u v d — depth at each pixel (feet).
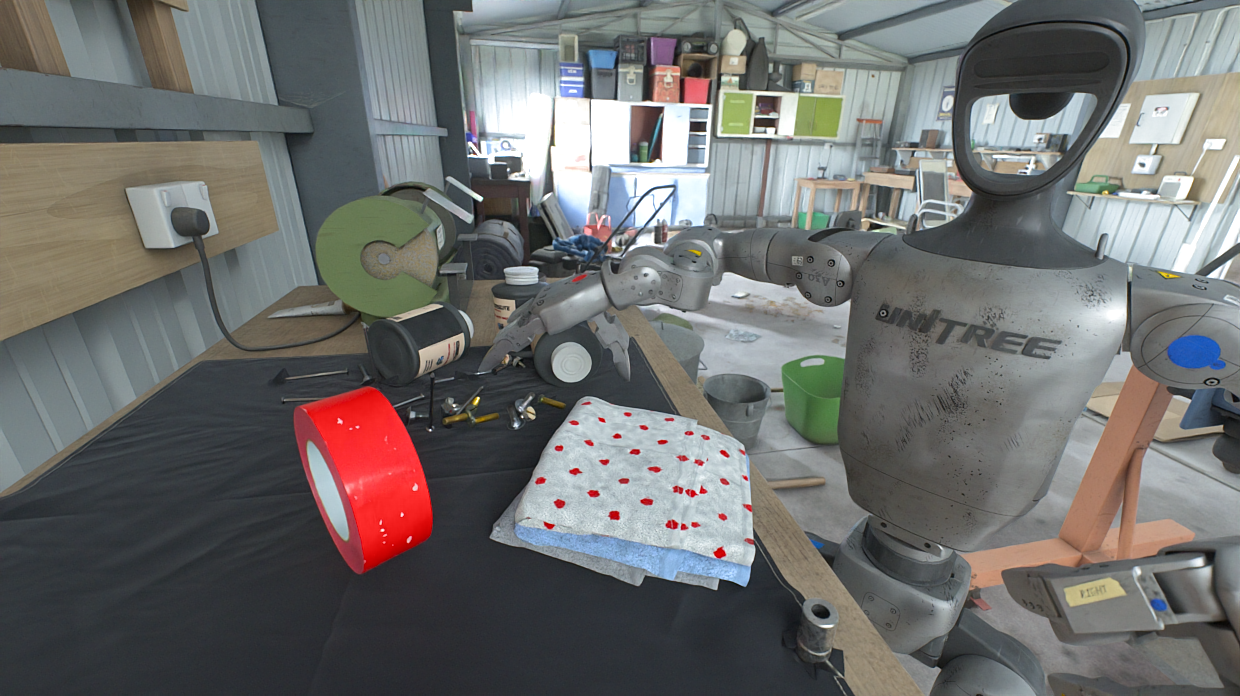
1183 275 1.297
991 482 1.515
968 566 1.941
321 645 1.090
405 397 2.128
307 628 1.126
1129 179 16.149
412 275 2.592
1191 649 3.879
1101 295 1.284
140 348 2.501
